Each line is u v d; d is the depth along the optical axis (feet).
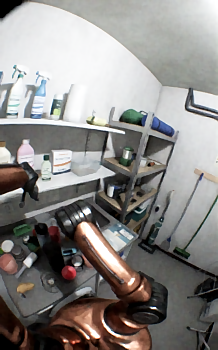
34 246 1.763
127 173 3.264
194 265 5.240
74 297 1.656
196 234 5.057
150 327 2.207
